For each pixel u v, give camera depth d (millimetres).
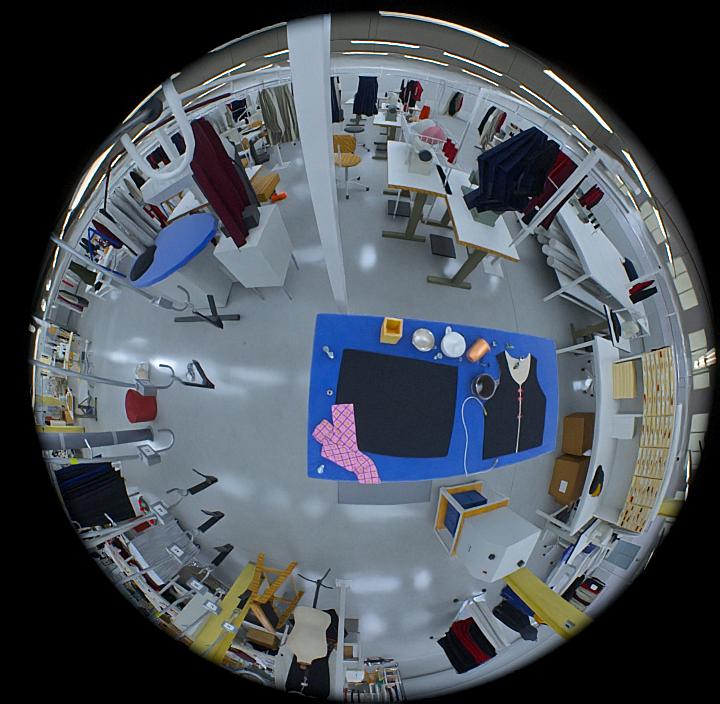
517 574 881
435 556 1346
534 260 2123
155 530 635
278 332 1668
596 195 1270
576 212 1455
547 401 795
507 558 553
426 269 1886
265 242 976
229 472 1389
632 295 1212
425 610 1089
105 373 1269
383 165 2264
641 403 682
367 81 818
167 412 1406
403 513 1450
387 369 756
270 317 1687
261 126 1589
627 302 1240
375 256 1871
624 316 1910
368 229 1938
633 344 2352
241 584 738
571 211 1399
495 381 716
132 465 1115
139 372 1284
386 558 1327
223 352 1594
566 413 1732
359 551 1334
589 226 1458
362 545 1353
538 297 1986
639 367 776
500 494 1136
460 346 766
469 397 766
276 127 1057
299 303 1729
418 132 940
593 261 1175
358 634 841
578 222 1353
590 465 952
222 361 1579
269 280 1286
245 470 1415
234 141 1355
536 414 773
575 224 1300
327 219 403
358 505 1444
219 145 377
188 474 1306
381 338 736
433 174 1224
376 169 2222
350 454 693
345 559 1299
